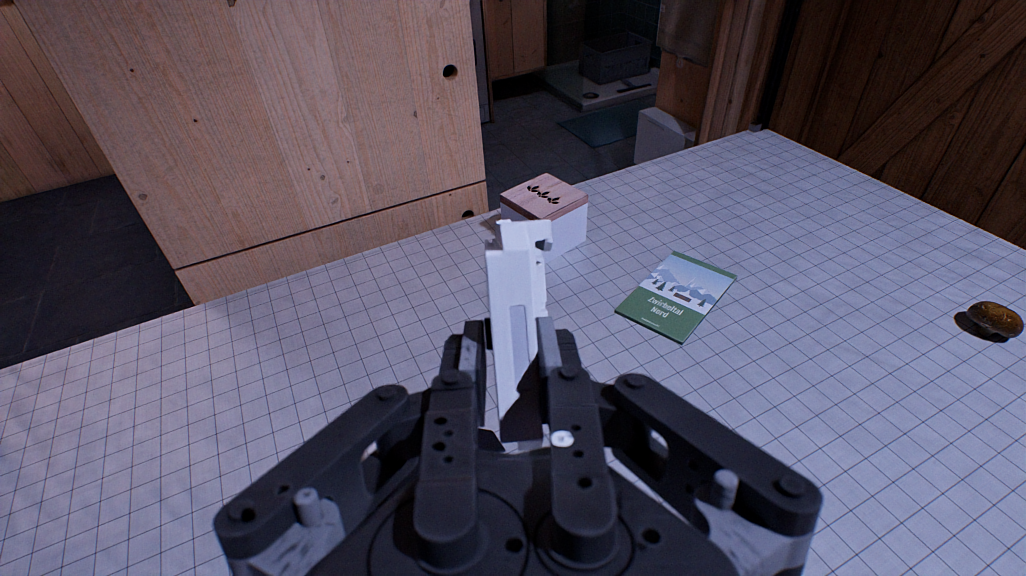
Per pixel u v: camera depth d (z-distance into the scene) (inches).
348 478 5.16
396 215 37.96
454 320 29.99
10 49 99.96
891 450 22.29
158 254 94.55
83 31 24.66
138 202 30.15
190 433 25.26
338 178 34.46
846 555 19.28
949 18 50.12
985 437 22.42
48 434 25.71
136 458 24.38
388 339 29.19
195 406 26.49
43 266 94.14
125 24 25.18
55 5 23.68
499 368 6.71
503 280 6.54
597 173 106.10
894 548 19.33
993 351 25.86
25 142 109.63
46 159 113.01
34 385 28.24
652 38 141.80
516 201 32.37
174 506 22.45
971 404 23.69
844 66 61.02
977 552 19.00
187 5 25.78
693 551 3.89
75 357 29.67
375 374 27.35
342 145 33.28
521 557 3.93
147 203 30.39
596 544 3.72
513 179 106.39
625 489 4.49
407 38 31.12
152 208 30.67
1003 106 48.58
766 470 4.54
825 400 24.40
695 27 72.88
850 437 22.88
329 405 26.03
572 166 108.89
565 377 5.96
